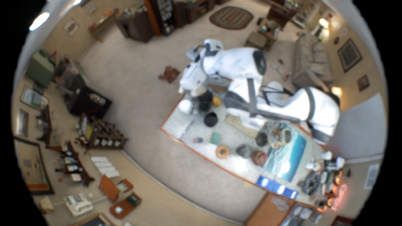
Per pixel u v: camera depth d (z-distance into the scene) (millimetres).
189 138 857
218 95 948
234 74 294
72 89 1251
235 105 313
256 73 251
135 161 1775
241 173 773
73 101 1176
